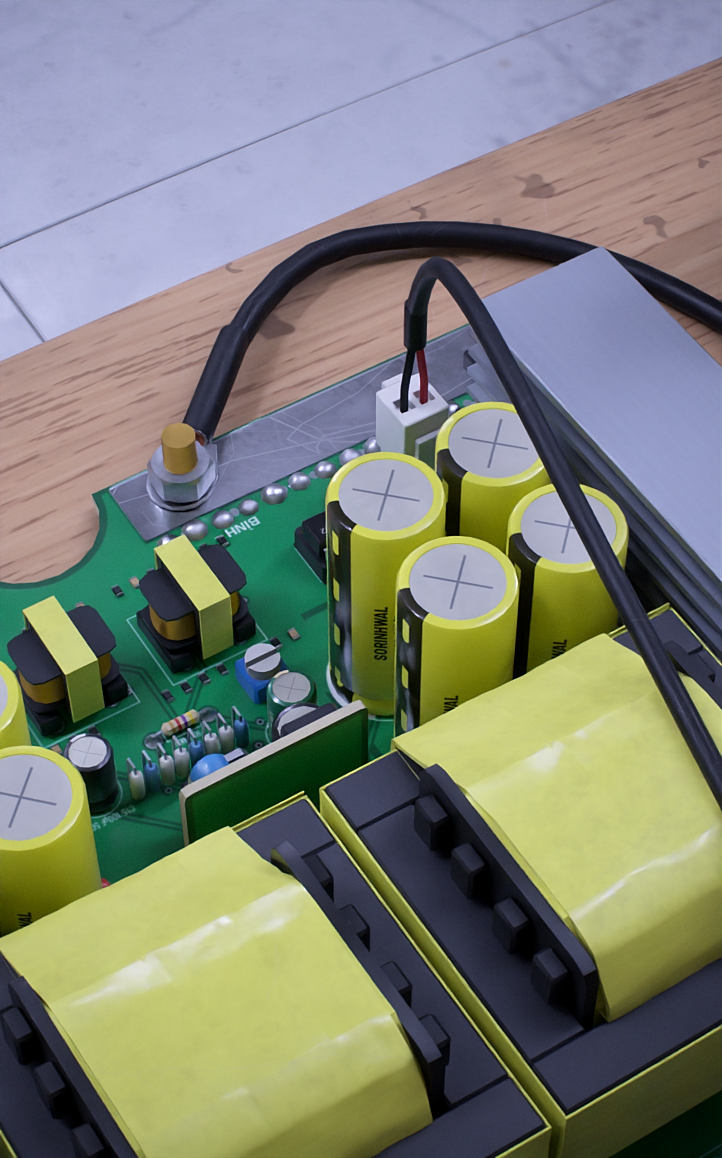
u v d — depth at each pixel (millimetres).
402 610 356
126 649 406
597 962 309
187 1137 291
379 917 325
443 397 440
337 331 457
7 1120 306
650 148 489
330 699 399
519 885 314
